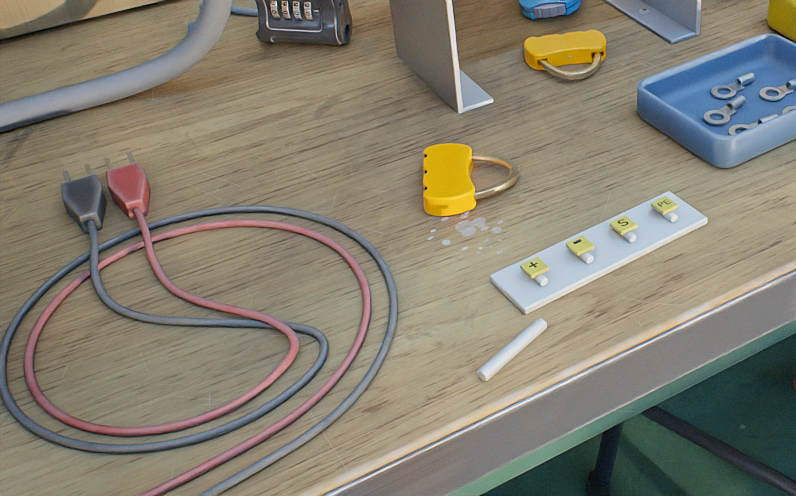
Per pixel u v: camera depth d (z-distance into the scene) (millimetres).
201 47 601
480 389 418
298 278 479
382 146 572
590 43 645
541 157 559
